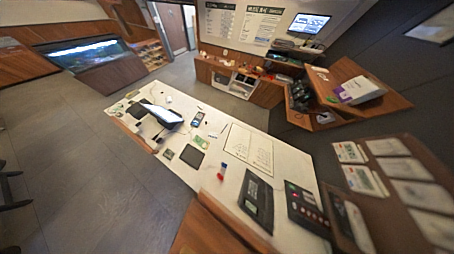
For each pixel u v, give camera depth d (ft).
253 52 5.419
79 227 2.967
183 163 2.227
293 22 3.722
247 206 1.682
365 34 2.607
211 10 4.929
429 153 1.175
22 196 3.340
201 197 1.644
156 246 2.816
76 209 3.209
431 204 1.036
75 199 3.361
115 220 3.098
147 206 3.343
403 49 1.796
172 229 3.039
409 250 1.055
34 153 4.225
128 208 3.287
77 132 4.957
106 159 4.222
